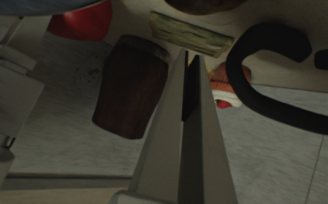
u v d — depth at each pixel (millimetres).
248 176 778
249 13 210
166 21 266
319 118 205
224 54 333
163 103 74
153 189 53
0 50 169
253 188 756
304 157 683
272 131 765
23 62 180
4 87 165
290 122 208
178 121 71
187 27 265
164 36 321
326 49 215
